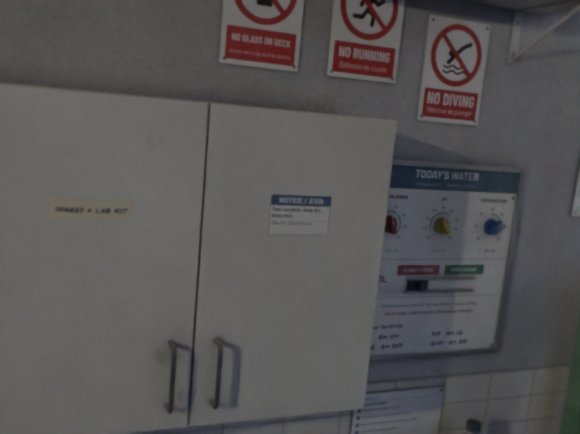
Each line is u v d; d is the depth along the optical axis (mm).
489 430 1829
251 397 1217
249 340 1192
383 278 1579
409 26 1494
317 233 1202
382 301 1591
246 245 1154
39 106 982
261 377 1216
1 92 959
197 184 1098
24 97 972
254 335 1194
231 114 1097
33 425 1072
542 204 1748
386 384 1662
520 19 1601
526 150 1692
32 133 986
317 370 1260
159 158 1066
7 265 1009
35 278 1028
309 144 1162
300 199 1176
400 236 1574
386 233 1557
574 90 1714
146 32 1279
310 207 1187
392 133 1222
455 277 1653
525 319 1805
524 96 1656
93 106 1012
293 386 1247
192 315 1141
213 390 1184
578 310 1876
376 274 1269
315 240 1204
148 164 1061
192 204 1102
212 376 1178
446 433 1771
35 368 1055
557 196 1762
